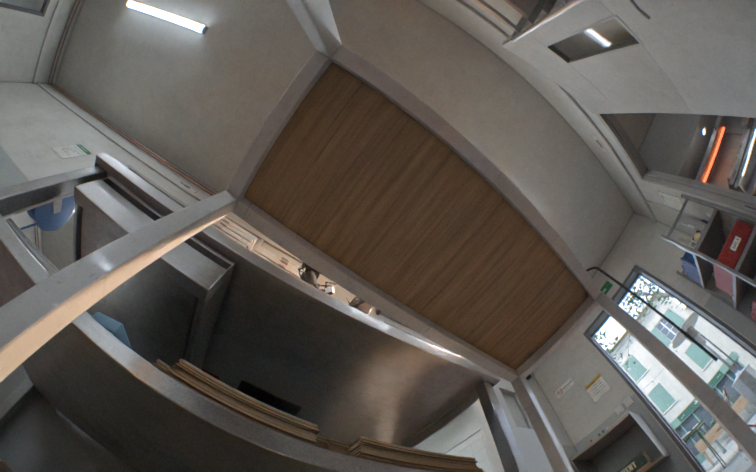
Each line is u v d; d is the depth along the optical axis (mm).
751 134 724
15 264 175
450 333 609
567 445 1600
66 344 221
